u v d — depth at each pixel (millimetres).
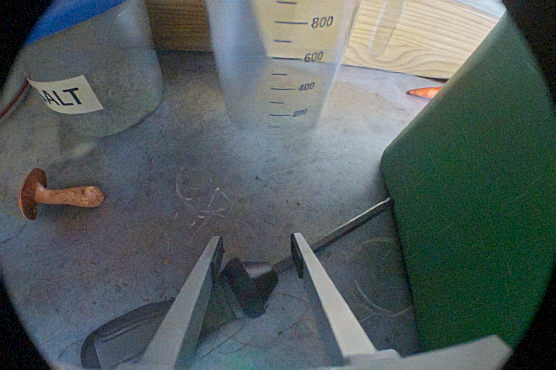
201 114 233
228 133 223
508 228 97
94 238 166
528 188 89
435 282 137
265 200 191
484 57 113
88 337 112
